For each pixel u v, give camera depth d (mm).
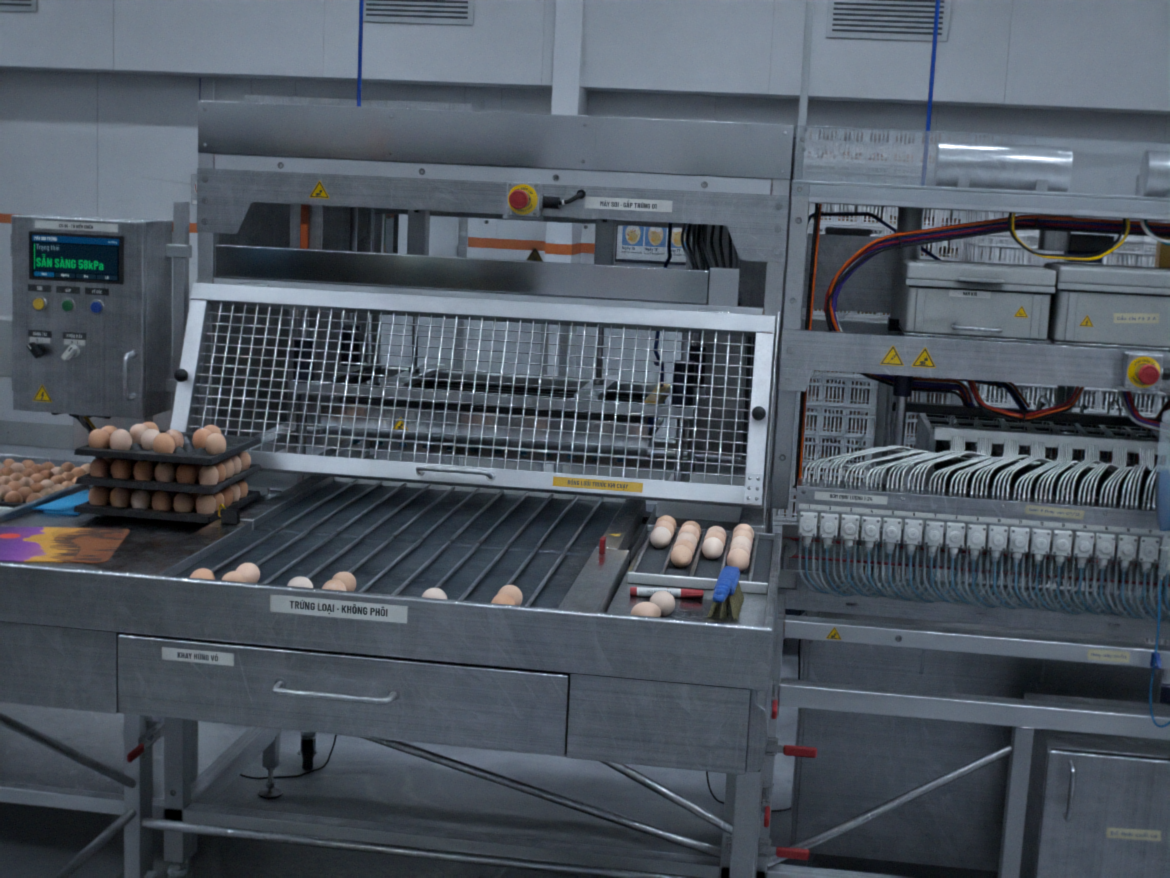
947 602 3633
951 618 3637
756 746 2589
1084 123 7961
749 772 2617
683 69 7912
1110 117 7938
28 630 2728
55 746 3180
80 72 8674
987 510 3416
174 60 8280
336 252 3650
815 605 3678
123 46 8308
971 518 3423
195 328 3631
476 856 3516
